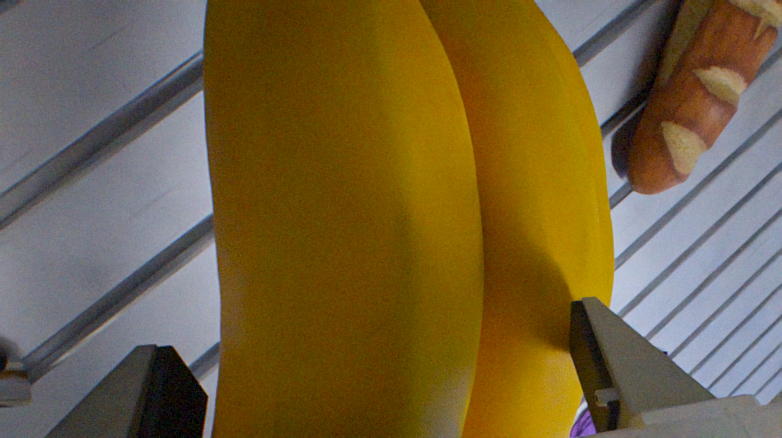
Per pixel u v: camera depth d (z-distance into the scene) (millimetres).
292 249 66
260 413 73
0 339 257
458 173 76
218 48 66
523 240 97
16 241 244
